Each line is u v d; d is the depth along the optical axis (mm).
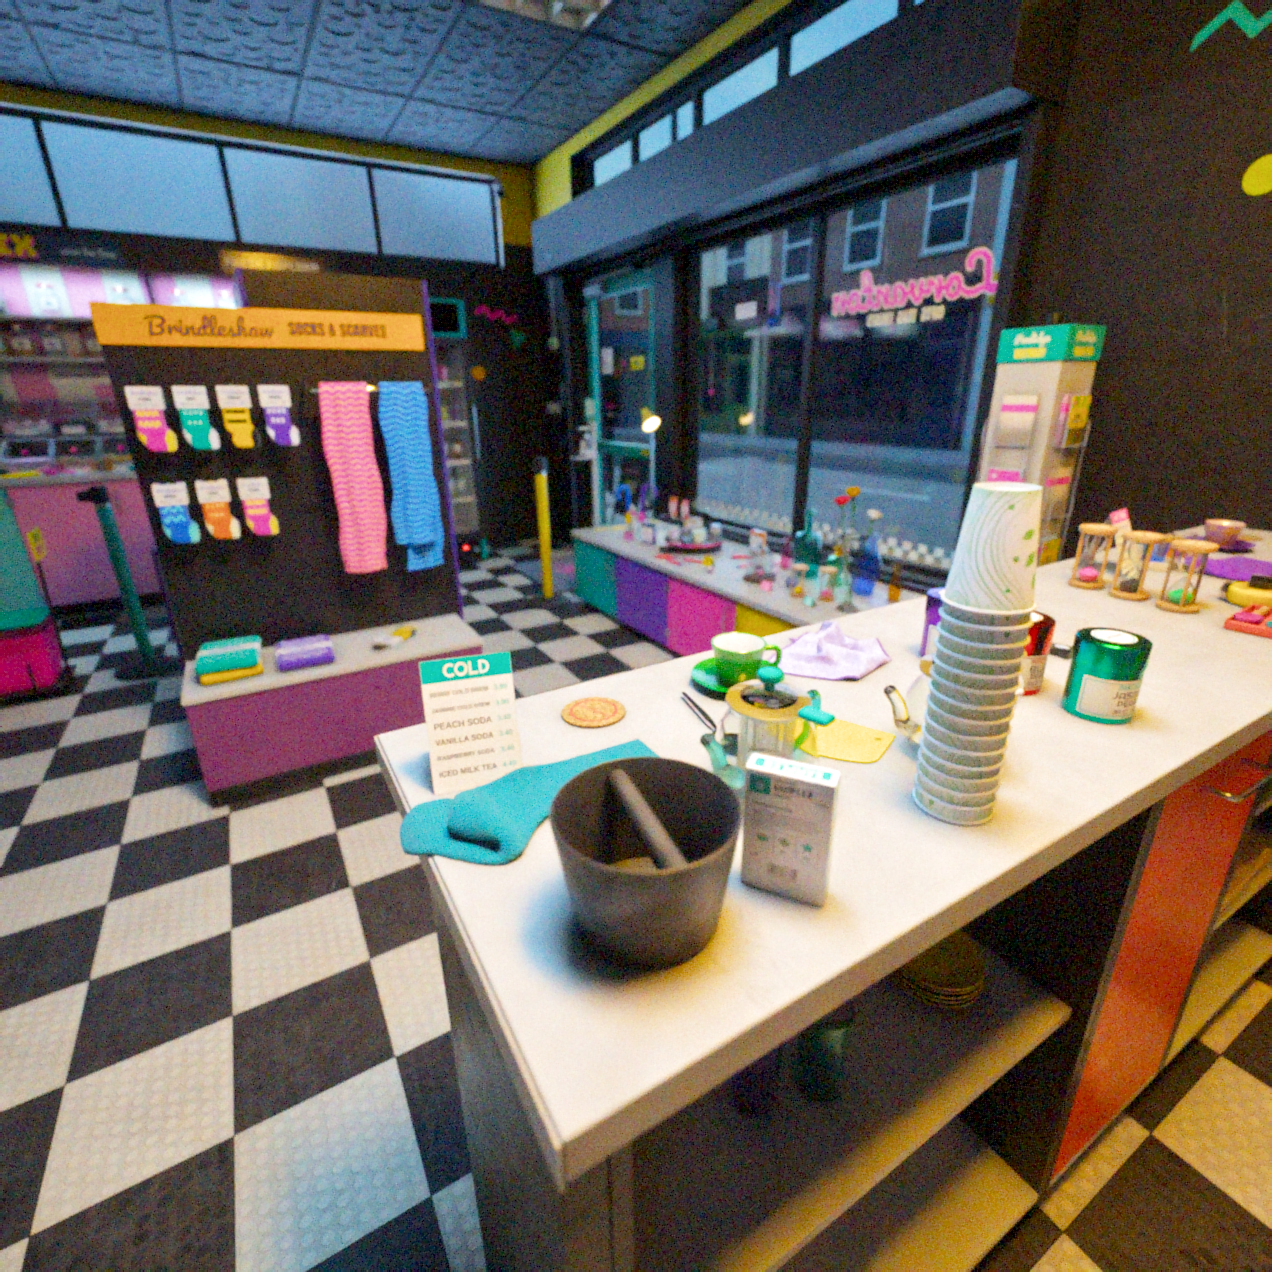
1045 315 2302
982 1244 1013
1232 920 1606
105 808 2289
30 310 4152
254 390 2301
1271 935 1561
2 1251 1111
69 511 4101
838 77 2490
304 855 2035
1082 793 714
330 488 2511
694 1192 749
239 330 2222
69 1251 1108
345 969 1629
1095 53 2049
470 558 5420
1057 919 954
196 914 1813
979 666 611
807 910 561
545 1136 411
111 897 1881
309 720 2351
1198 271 1934
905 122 2298
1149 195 1999
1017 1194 1073
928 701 666
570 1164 402
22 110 3951
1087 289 2180
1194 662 1039
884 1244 1014
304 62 3635
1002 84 2016
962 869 605
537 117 4421
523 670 3352
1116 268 2102
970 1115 1163
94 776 2484
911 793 719
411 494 2476
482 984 505
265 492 2288
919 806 692
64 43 3444
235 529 2274
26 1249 1113
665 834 507
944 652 630
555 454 6022
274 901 1853
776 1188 752
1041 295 2301
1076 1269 1061
